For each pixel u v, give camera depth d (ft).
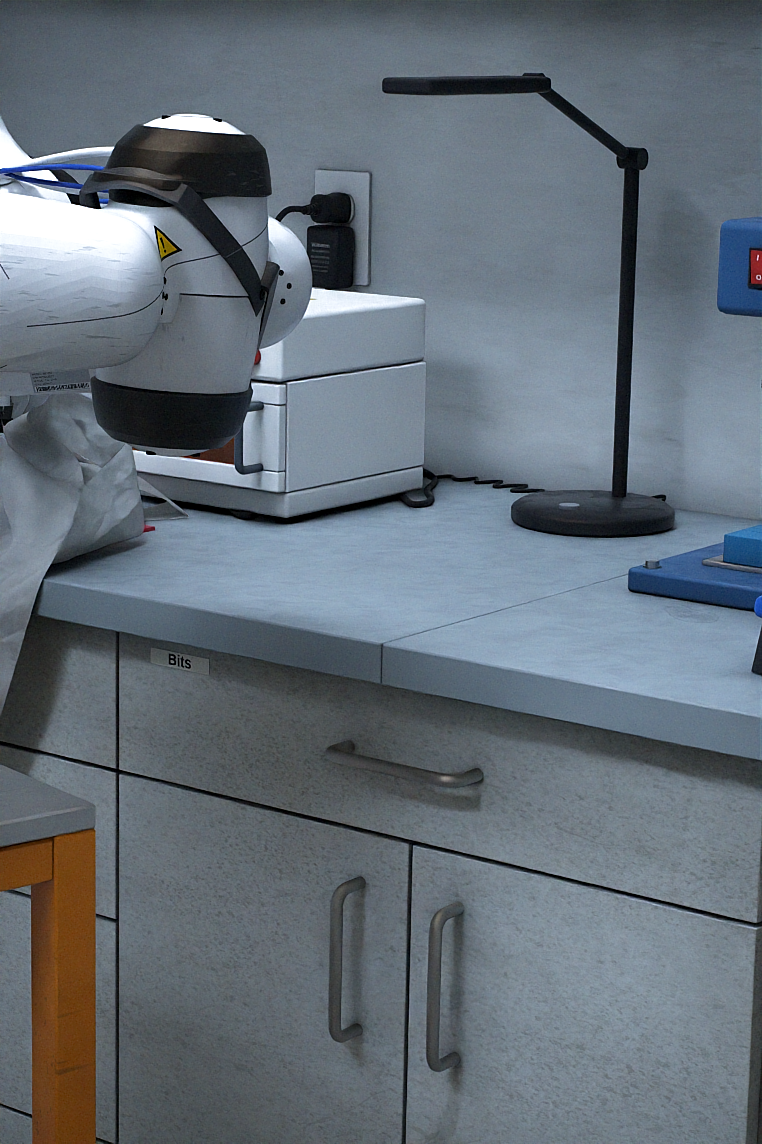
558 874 6.480
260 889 7.063
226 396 5.688
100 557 7.482
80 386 7.460
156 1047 7.380
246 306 5.675
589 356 8.558
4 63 9.883
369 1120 6.958
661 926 6.324
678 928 6.296
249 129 9.244
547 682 6.253
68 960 5.550
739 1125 6.277
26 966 7.641
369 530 7.959
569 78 8.447
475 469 8.890
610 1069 6.474
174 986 7.304
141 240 5.404
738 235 6.985
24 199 5.390
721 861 6.197
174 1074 7.354
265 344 6.035
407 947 6.801
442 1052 6.778
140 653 7.194
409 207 8.890
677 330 8.351
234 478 8.041
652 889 6.323
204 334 5.621
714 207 8.208
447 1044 6.764
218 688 7.045
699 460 8.374
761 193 8.105
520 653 6.456
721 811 6.177
